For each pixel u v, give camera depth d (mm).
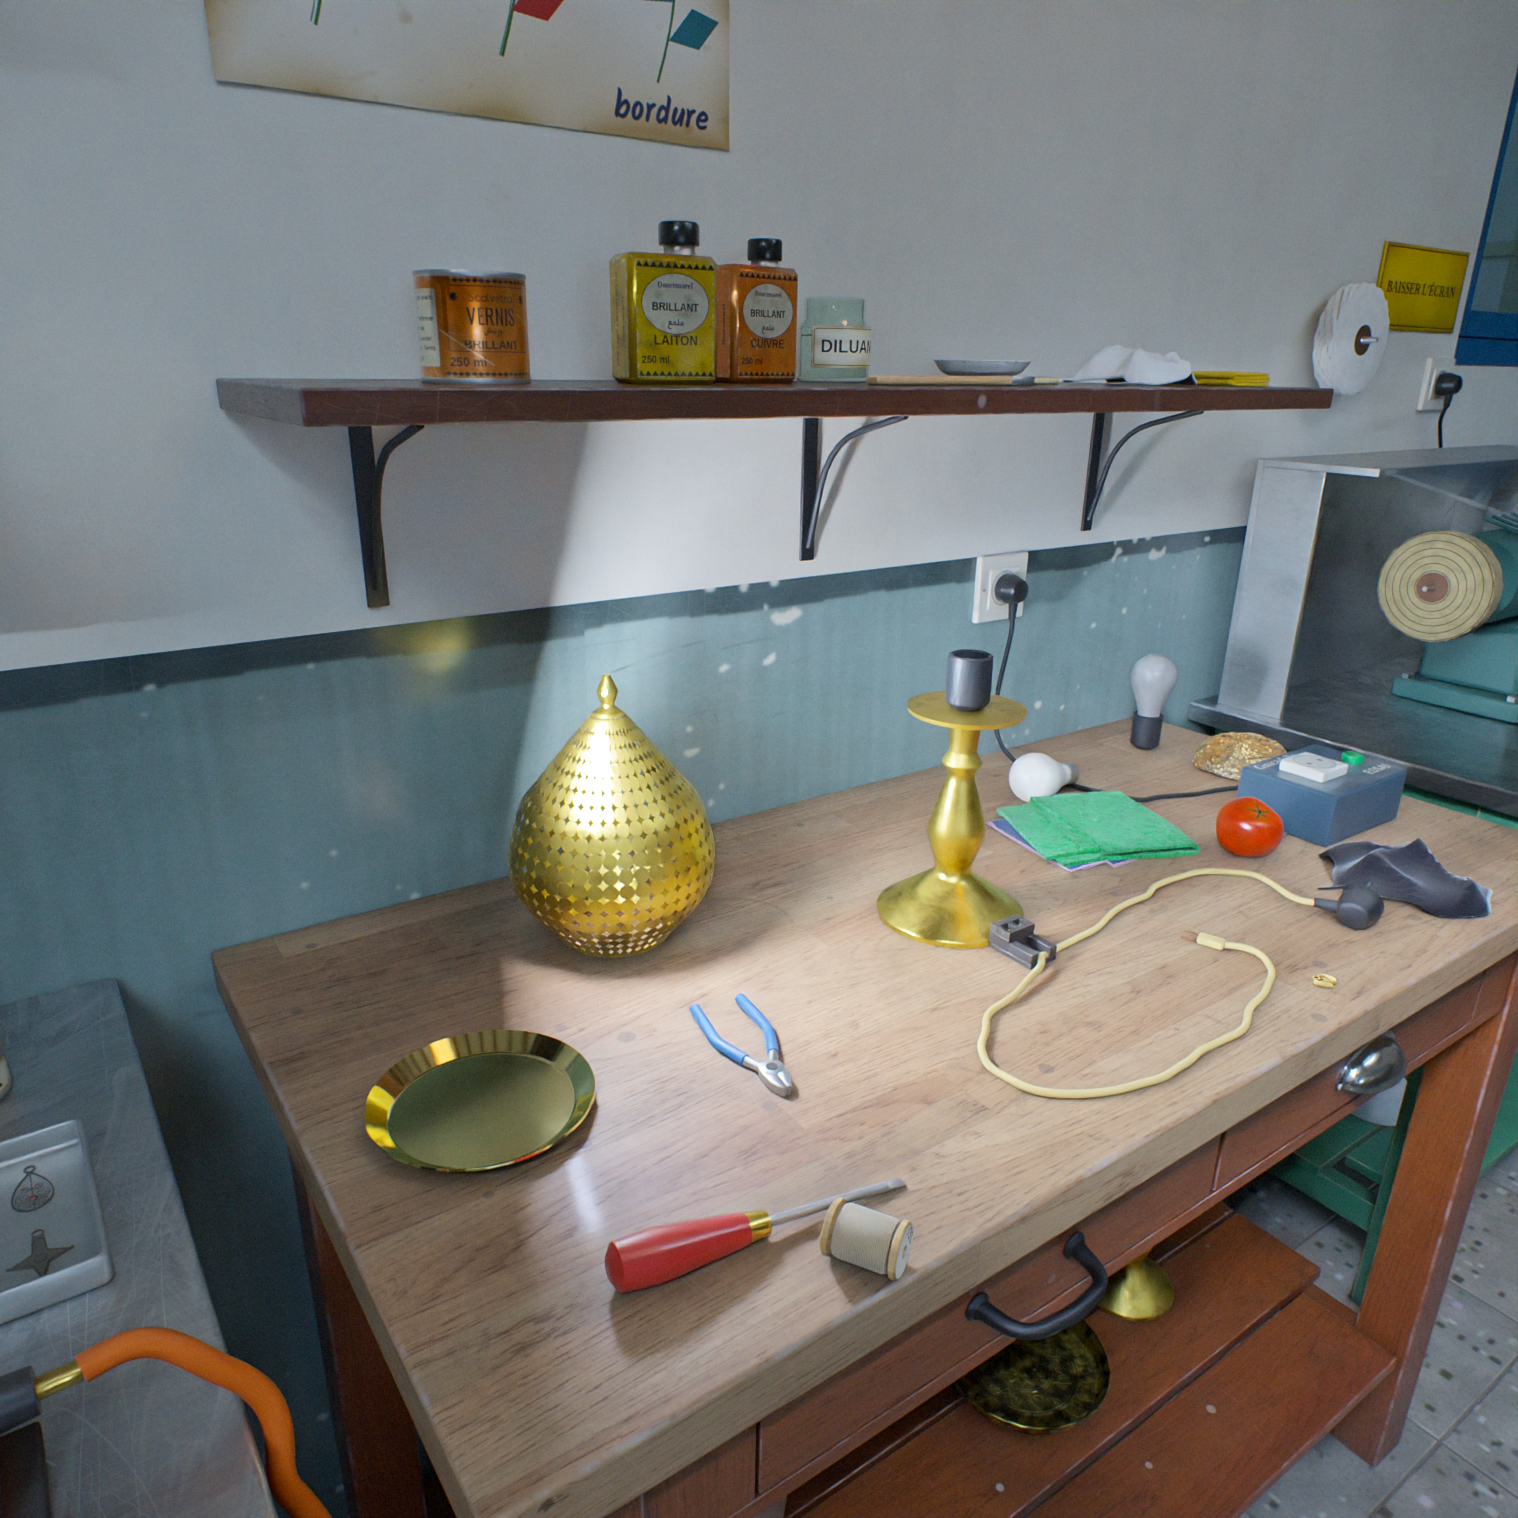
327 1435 1154
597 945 952
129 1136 711
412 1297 594
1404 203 1623
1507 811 1346
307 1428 1137
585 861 864
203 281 791
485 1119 730
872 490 1204
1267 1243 1540
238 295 806
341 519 894
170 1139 963
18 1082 761
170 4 735
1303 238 1510
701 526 1092
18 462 760
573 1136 718
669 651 1113
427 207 862
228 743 894
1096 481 1402
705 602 1121
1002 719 918
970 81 1120
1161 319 1392
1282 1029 849
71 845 850
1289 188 1461
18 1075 768
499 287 749
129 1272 606
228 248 794
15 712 802
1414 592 1533
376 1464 1080
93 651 820
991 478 1302
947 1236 642
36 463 766
